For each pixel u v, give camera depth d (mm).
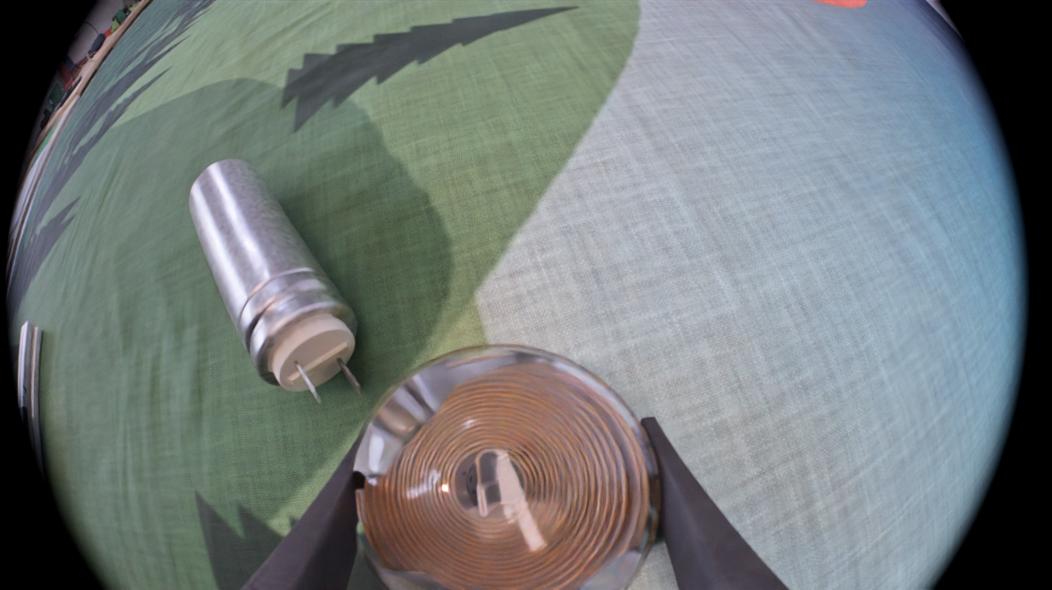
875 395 95
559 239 125
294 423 110
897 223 117
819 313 108
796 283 113
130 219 158
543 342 114
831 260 114
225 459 107
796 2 181
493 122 147
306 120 162
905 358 97
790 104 142
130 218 159
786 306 110
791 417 98
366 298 124
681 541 60
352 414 110
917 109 142
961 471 75
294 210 141
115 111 231
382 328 120
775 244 118
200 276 135
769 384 102
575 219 128
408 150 146
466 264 125
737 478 94
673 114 142
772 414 99
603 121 143
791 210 123
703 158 133
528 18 175
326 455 106
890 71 155
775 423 98
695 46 160
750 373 104
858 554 76
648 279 118
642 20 170
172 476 104
